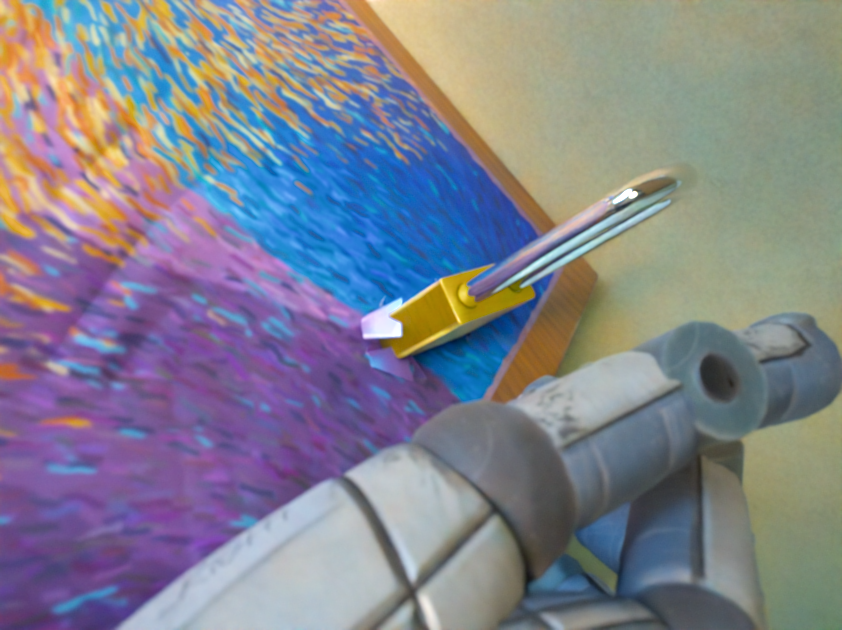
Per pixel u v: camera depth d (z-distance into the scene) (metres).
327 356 0.240
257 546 0.058
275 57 0.288
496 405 0.074
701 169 0.330
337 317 0.250
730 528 0.080
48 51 0.220
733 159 0.320
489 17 0.333
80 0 0.236
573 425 0.073
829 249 0.325
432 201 0.317
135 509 0.180
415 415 0.255
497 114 0.365
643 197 0.175
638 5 0.298
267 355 0.225
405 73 0.346
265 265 0.240
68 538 0.168
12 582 0.157
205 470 0.196
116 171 0.218
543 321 0.336
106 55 0.234
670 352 0.081
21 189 0.196
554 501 0.067
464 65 0.356
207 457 0.198
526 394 0.082
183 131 0.241
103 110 0.224
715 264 0.358
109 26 0.240
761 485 0.443
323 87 0.300
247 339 0.223
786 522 0.453
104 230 0.207
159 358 0.201
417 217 0.305
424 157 0.327
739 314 0.370
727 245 0.348
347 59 0.320
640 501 0.089
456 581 0.056
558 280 0.360
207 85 0.257
